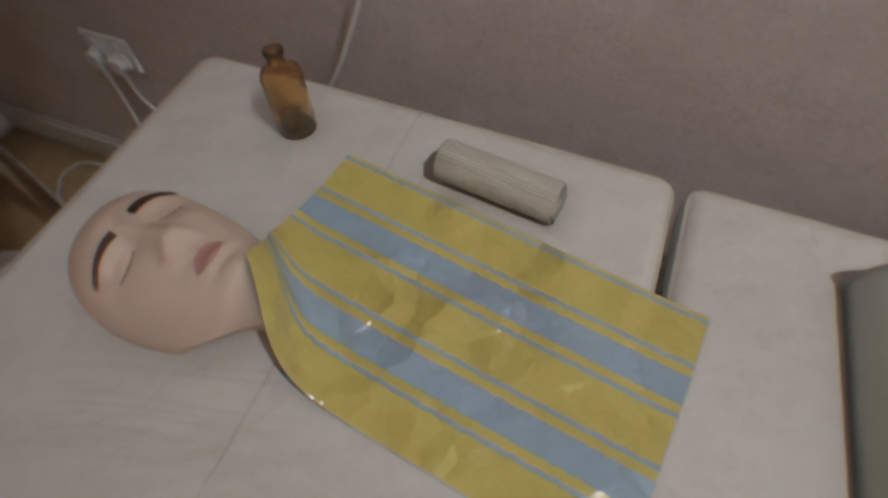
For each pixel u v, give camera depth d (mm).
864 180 722
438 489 463
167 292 464
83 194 631
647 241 597
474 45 775
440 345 531
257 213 615
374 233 599
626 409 499
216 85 727
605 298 558
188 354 527
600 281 568
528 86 799
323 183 636
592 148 852
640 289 563
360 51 864
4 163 938
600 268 578
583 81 757
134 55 1092
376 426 489
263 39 921
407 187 633
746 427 491
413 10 764
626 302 555
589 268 576
